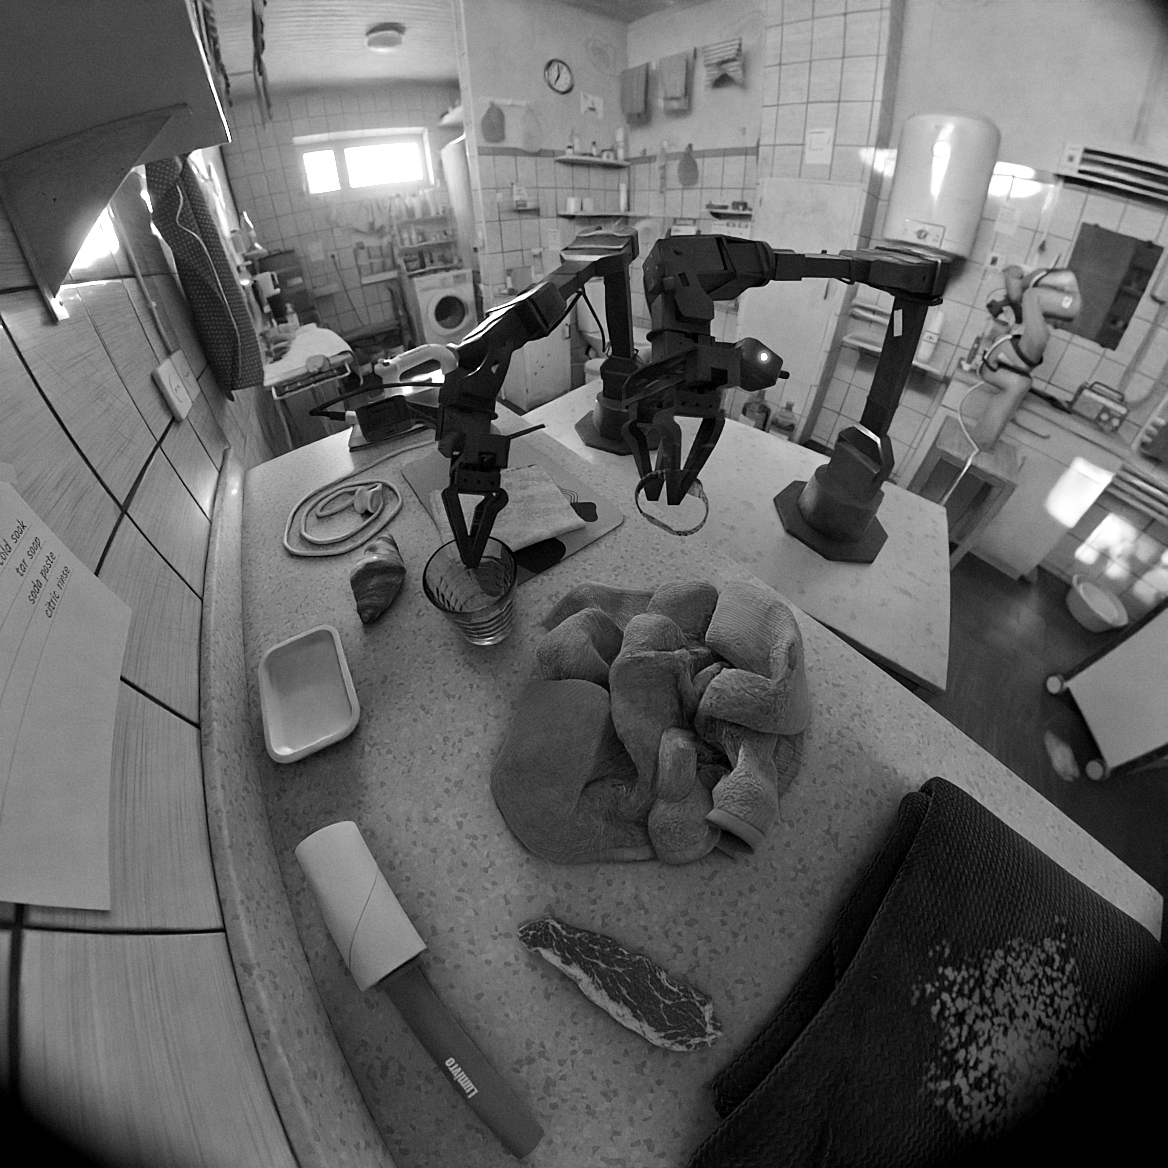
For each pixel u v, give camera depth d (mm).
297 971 127
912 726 227
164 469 349
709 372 232
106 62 92
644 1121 70
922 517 547
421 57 1973
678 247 271
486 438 283
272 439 1158
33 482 148
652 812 201
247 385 730
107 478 235
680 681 263
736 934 149
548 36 1549
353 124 2463
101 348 264
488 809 234
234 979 100
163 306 466
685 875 185
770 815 168
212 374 672
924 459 1238
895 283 277
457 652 344
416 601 394
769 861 181
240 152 2105
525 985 140
